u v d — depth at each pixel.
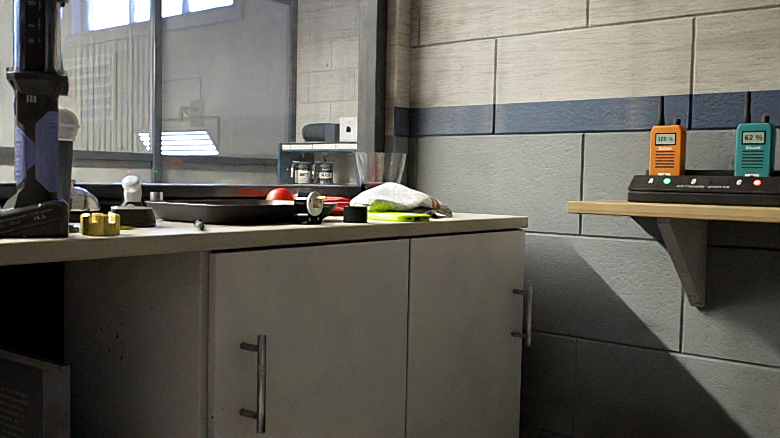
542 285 1.719
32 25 0.841
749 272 1.452
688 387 1.527
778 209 1.181
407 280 1.328
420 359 1.369
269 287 1.077
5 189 1.126
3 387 0.965
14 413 0.952
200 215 1.144
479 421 1.538
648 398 1.578
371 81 1.875
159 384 1.068
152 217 1.068
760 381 1.445
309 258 1.136
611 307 1.621
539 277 1.723
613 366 1.622
